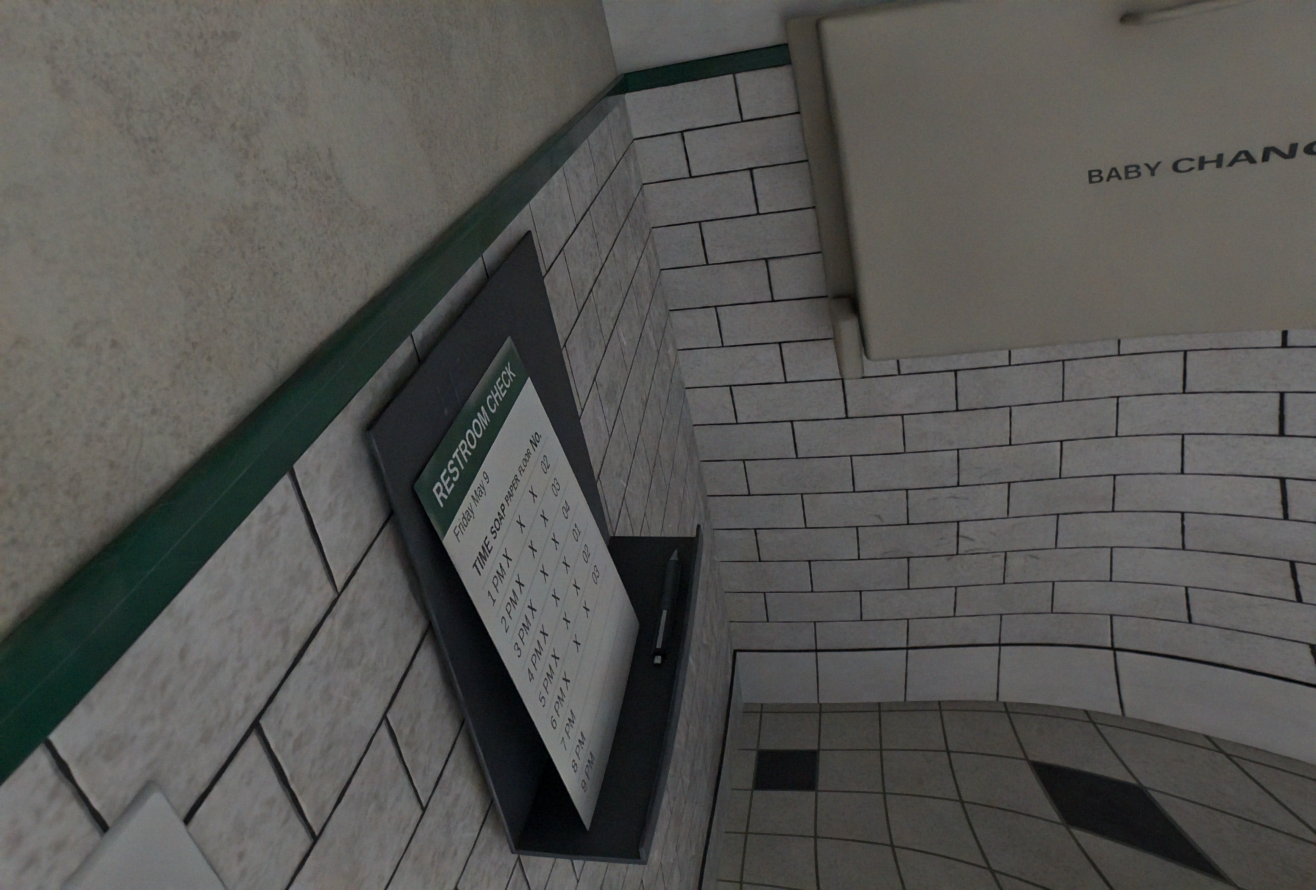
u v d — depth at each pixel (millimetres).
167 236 316
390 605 422
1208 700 1312
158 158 318
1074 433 1222
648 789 511
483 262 616
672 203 1310
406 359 478
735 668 1548
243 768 307
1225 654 1279
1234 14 893
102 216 288
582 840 486
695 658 1194
